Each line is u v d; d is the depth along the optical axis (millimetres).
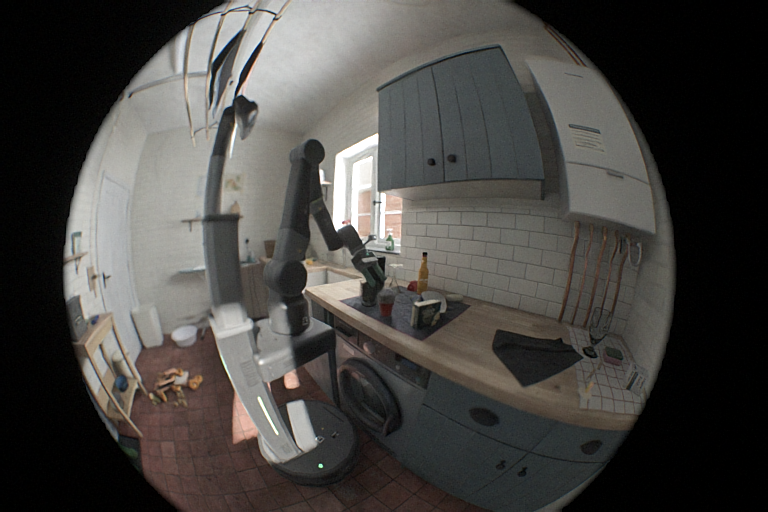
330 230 700
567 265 535
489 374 368
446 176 662
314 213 643
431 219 1086
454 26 377
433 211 1069
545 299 633
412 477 598
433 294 774
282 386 1312
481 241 874
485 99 435
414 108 688
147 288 1291
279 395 1205
